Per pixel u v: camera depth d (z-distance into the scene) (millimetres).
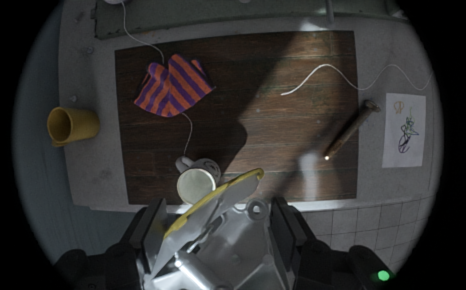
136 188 468
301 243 81
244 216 120
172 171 456
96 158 471
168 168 456
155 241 93
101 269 65
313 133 421
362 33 390
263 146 433
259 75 418
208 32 418
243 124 431
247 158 438
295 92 416
